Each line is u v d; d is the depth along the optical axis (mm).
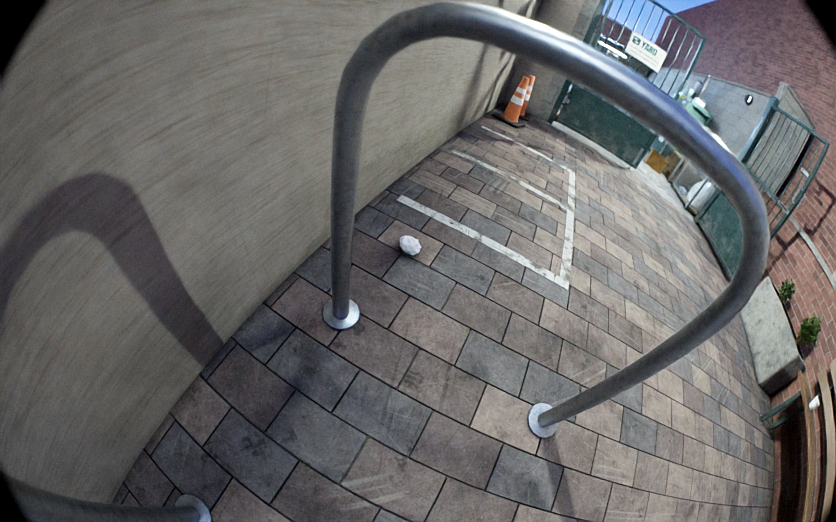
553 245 1298
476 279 1045
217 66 303
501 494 599
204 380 604
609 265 1333
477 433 700
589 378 879
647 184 2651
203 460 471
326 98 602
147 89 214
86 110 134
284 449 570
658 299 1282
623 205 1925
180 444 469
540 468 658
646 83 197
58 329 179
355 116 382
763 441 761
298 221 782
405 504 547
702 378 997
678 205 2689
